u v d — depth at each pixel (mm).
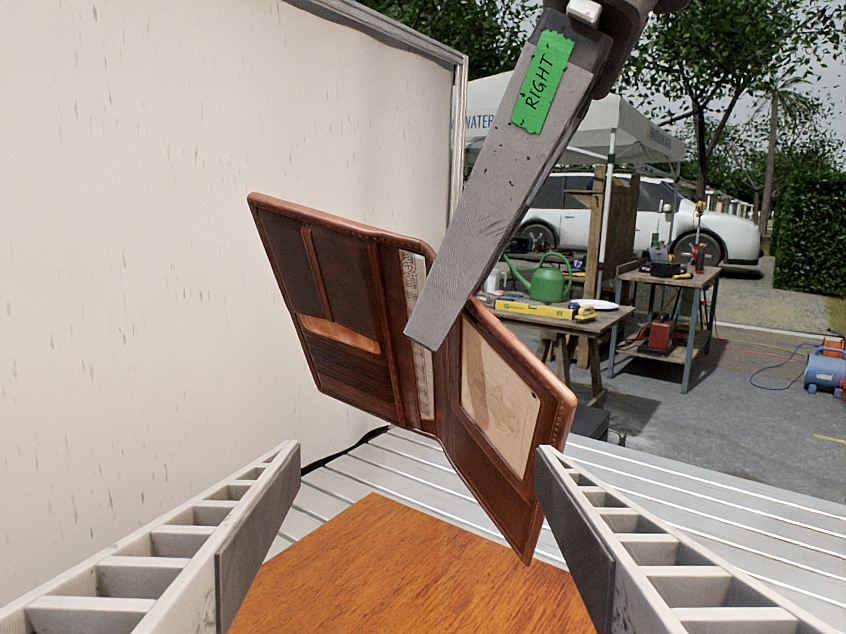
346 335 331
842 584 668
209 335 727
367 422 1072
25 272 533
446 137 1154
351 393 389
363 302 294
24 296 535
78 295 583
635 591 94
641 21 165
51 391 569
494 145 187
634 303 6867
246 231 751
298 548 711
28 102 515
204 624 98
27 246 531
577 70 169
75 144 560
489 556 708
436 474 921
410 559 697
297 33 785
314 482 880
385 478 901
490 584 655
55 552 593
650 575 97
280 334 838
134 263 632
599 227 4371
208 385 736
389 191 1019
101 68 571
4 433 535
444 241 207
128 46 591
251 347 785
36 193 532
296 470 167
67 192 559
